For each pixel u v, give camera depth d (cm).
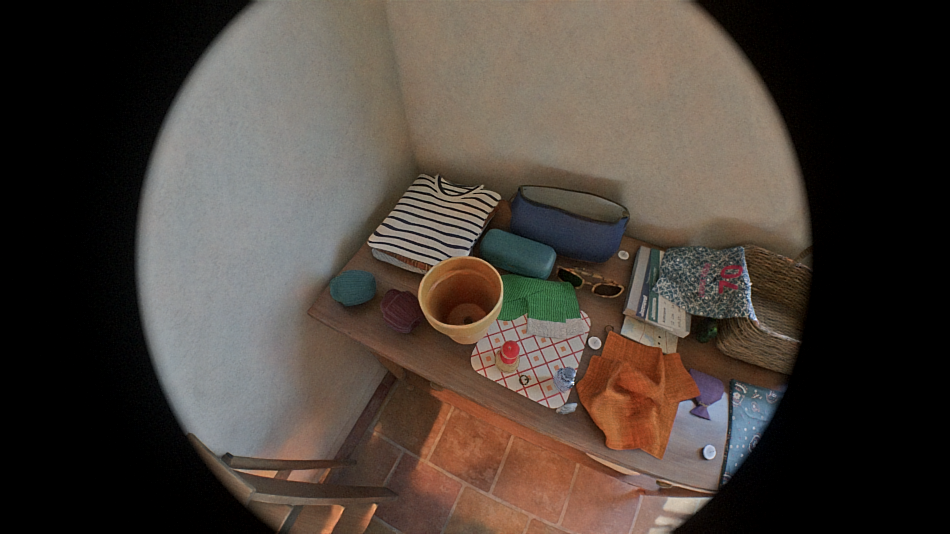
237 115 38.5
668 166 56.6
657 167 57.8
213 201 39.5
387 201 80.8
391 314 54.7
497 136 69.5
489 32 52.5
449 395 103.2
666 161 56.0
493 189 82.6
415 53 61.8
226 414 51.0
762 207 52.3
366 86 59.7
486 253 63.7
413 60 63.4
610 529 88.4
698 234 64.3
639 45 43.7
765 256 51.9
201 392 44.8
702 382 47.7
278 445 68.0
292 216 54.2
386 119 69.2
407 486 100.3
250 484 40.5
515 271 63.8
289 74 43.5
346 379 90.2
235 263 46.0
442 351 55.3
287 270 57.0
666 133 52.2
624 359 53.0
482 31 52.9
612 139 58.0
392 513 94.7
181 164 33.4
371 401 109.5
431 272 51.5
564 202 68.0
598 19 43.5
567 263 66.9
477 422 113.9
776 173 46.2
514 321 58.2
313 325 69.1
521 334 56.5
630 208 68.0
